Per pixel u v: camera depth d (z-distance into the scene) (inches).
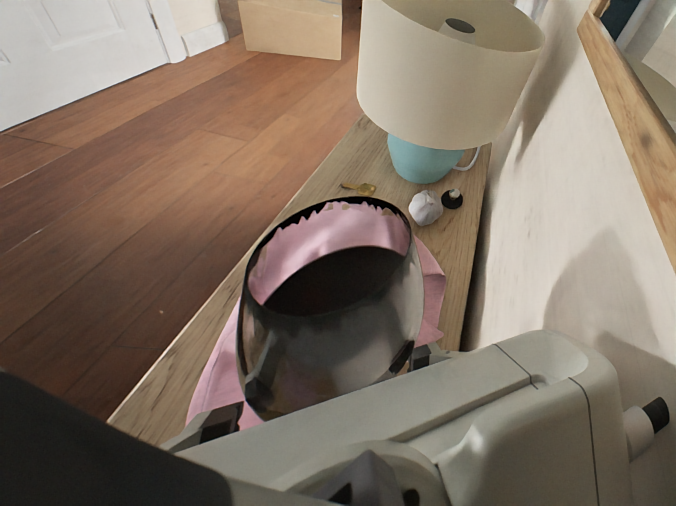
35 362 26.19
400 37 12.07
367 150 21.68
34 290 29.10
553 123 14.10
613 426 3.56
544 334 5.67
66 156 38.06
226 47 63.13
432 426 3.65
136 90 48.22
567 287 8.16
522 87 16.87
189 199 39.93
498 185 21.84
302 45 68.94
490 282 15.55
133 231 35.27
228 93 54.80
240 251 37.96
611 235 7.04
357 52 81.06
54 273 30.42
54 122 40.30
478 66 12.91
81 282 30.69
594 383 3.66
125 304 30.77
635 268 5.94
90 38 42.67
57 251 31.63
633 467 4.61
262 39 64.61
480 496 2.65
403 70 12.86
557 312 8.23
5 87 36.30
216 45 62.34
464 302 16.57
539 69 21.29
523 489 2.84
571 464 3.14
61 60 40.36
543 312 9.00
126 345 28.87
